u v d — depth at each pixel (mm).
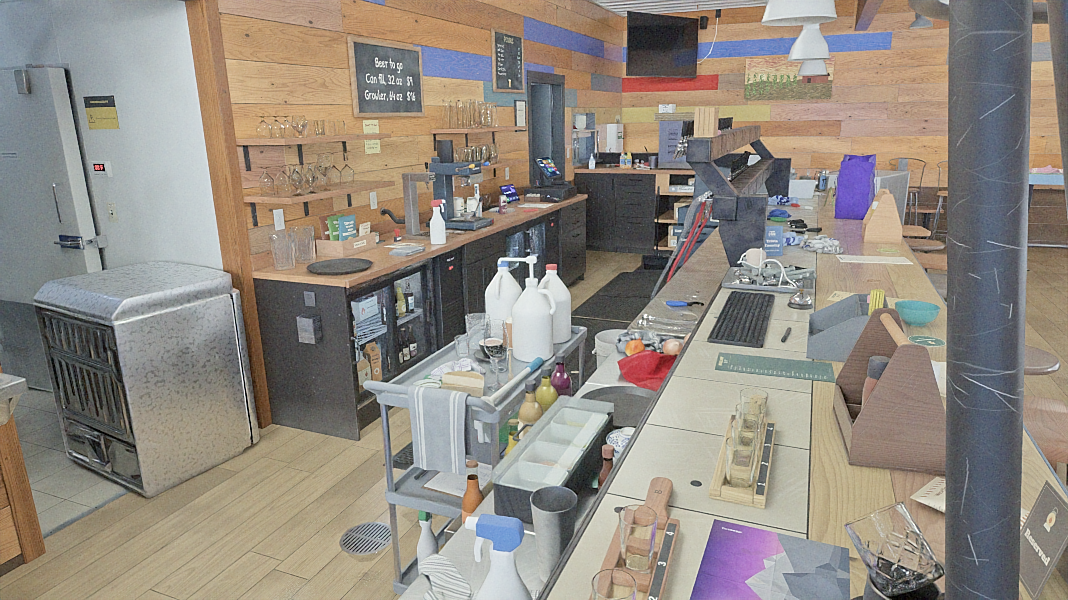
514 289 2639
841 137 9087
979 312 219
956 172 219
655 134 10042
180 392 3169
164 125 3532
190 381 3207
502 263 2638
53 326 3203
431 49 5127
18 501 2634
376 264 3759
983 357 220
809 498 1199
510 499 1515
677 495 1203
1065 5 328
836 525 1108
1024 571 966
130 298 2933
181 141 3513
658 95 9884
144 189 3710
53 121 3705
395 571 2283
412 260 3932
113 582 2565
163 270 3464
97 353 3031
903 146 8830
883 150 8931
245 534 2848
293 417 3799
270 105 3677
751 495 1161
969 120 213
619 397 2167
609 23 9227
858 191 4148
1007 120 208
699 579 985
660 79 9817
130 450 3114
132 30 3454
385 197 4737
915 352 1209
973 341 221
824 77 8955
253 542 2793
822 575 989
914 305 2188
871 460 1281
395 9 4661
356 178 4420
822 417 1498
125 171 3733
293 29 3788
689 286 3551
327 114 4108
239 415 3465
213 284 3266
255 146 3603
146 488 3082
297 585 2530
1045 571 921
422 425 1939
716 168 2858
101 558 2708
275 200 3469
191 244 3674
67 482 3287
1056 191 8311
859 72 8815
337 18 4118
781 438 1406
